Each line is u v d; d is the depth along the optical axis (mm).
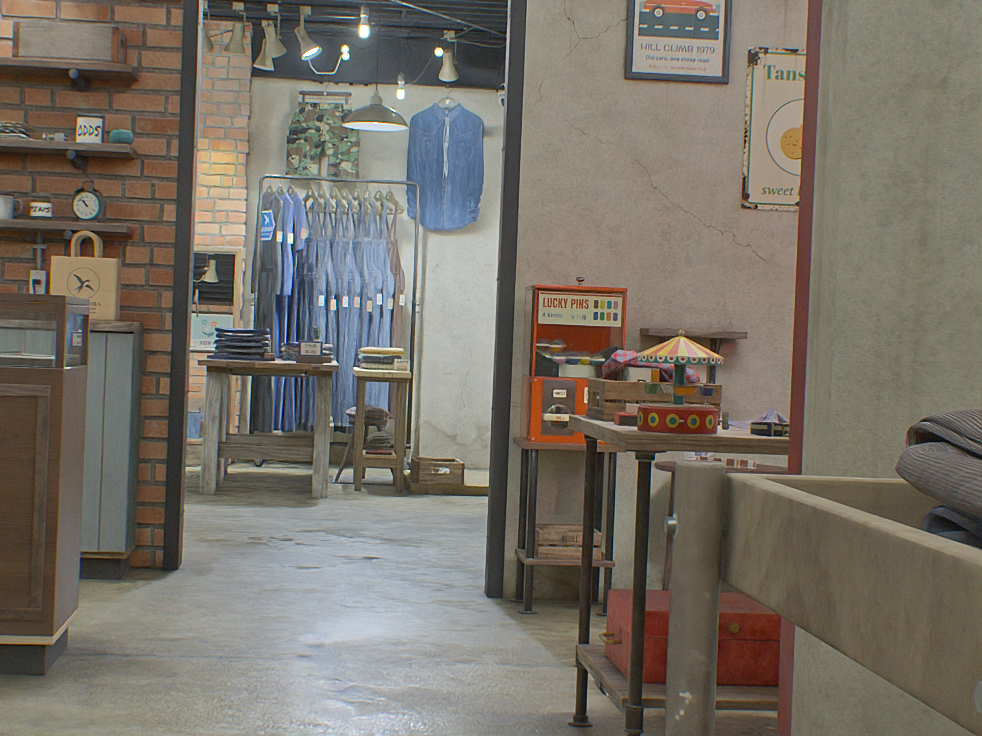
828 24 1946
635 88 6396
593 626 5825
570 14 6370
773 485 746
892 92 1880
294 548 7595
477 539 8212
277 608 5936
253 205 12489
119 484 6395
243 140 12256
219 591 6268
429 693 4623
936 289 1888
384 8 11444
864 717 1889
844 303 1879
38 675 4662
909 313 1886
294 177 12221
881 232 1882
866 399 1883
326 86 12519
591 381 4255
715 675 799
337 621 5717
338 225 12171
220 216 12241
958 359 1891
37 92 6703
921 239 1885
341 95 12409
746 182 6433
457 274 12624
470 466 12657
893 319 1884
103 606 5837
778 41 6438
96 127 6552
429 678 4826
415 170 12518
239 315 12269
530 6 6357
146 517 6768
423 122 12511
